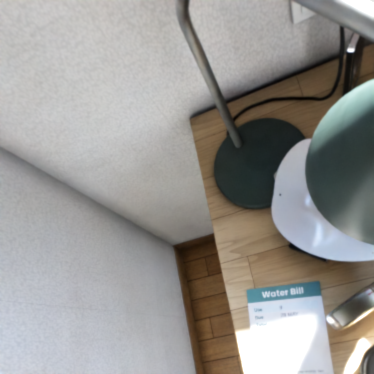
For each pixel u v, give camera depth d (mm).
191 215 1049
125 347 797
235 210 540
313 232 475
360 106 200
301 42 507
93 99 534
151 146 678
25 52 438
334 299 466
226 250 532
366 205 213
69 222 723
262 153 520
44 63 458
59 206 705
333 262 476
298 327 474
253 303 501
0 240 541
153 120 607
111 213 905
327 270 476
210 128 585
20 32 413
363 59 519
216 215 549
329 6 169
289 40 499
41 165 669
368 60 516
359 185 209
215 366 1203
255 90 584
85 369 648
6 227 560
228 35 472
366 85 219
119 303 823
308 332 468
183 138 673
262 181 514
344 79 477
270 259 506
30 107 526
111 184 786
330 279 473
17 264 561
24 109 527
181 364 1070
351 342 449
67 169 698
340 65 399
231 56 506
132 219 994
